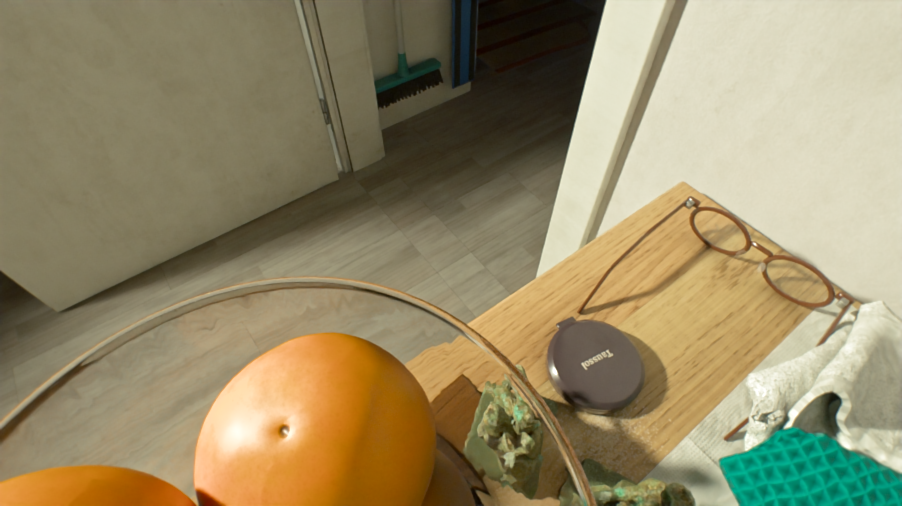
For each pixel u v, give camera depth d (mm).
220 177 1251
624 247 410
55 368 1132
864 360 277
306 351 134
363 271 1306
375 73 1503
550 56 1969
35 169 974
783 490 263
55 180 1011
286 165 1356
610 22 448
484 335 359
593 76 497
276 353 137
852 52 320
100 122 991
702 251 407
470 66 1662
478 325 364
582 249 409
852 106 335
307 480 112
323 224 1409
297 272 1304
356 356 135
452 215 1431
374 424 120
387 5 1372
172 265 1318
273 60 1130
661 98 461
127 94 987
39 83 884
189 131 1120
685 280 389
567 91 1818
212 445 120
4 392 1096
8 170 945
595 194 585
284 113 1242
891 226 351
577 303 376
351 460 114
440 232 1390
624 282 388
